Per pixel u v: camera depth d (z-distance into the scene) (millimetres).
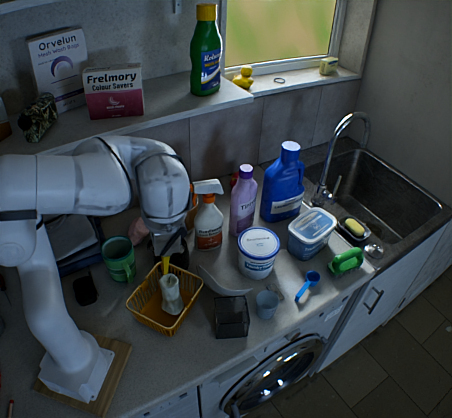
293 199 1123
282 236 1116
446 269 2175
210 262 1025
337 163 1540
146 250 1049
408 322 1868
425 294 2019
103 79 692
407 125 1333
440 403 1482
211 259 1034
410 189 1392
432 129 1234
